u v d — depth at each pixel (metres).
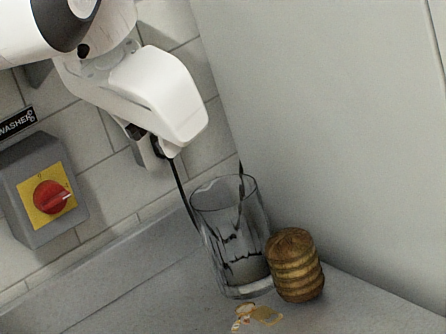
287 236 1.605
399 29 1.342
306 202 1.727
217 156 1.850
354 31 1.417
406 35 1.337
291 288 1.613
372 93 1.451
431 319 1.521
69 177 1.635
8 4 0.933
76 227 1.734
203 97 1.809
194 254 1.835
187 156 1.818
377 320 1.553
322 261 1.778
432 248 1.514
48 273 1.725
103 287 1.763
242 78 1.698
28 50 0.956
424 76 1.349
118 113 1.159
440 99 1.346
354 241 1.669
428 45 1.314
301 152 1.666
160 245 1.805
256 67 1.650
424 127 1.398
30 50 0.956
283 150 1.706
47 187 1.595
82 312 1.752
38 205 1.599
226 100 1.771
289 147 1.687
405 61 1.364
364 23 1.392
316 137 1.613
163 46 1.746
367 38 1.402
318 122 1.589
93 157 1.723
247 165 1.821
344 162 1.586
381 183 1.537
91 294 1.754
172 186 1.815
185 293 1.743
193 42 1.775
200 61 1.790
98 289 1.759
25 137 1.652
